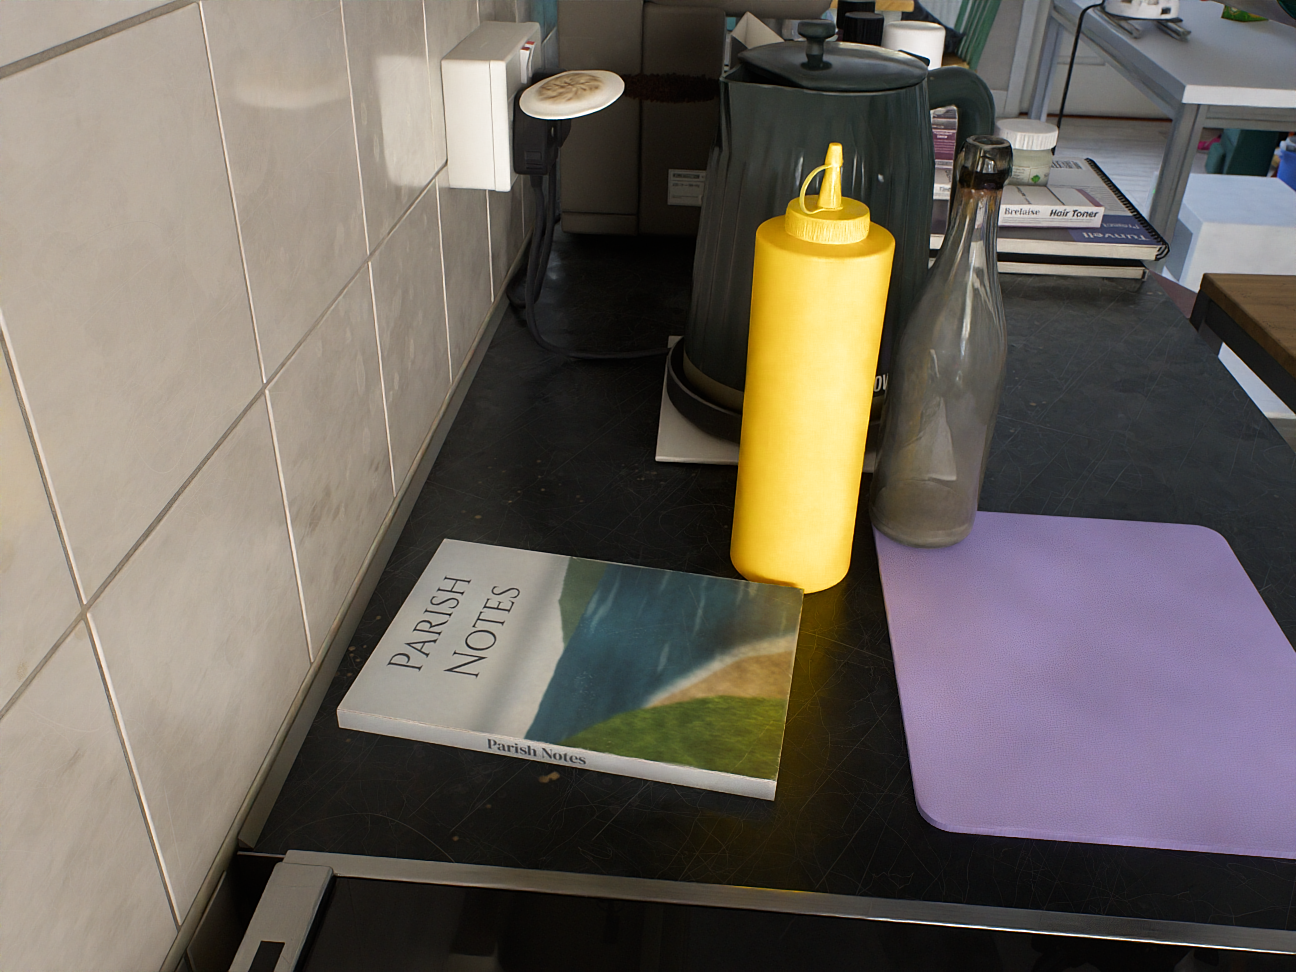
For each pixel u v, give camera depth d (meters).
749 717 0.547
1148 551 0.688
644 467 0.765
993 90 5.256
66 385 0.338
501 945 0.433
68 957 0.359
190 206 0.409
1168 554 0.686
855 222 0.552
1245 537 0.711
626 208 1.107
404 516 0.704
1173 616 0.634
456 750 0.539
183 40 0.396
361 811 0.506
